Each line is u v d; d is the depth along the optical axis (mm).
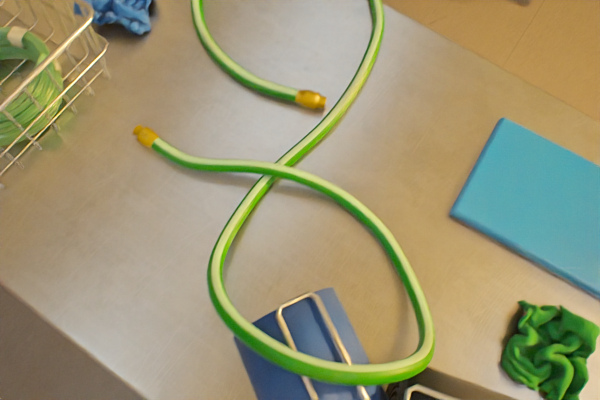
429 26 1705
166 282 485
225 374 457
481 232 504
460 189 526
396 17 602
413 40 591
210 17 595
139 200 513
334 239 504
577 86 1637
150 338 467
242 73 553
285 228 507
